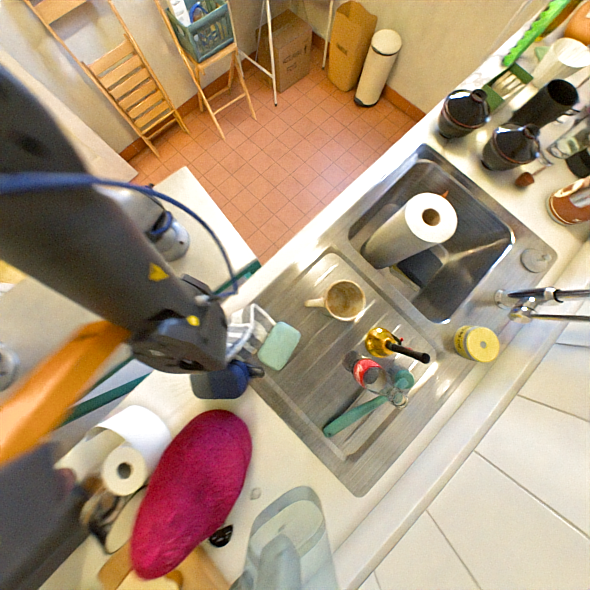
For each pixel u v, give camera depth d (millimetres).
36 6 757
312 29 1419
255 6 1315
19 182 58
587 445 214
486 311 379
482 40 996
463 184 422
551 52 418
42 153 62
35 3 768
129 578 287
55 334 360
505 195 420
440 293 471
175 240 363
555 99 388
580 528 179
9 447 64
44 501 65
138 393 361
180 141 1495
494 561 203
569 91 369
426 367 369
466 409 340
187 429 298
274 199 1410
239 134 1500
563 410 252
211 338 175
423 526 270
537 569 180
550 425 251
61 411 81
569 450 222
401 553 265
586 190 196
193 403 358
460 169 430
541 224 409
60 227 74
